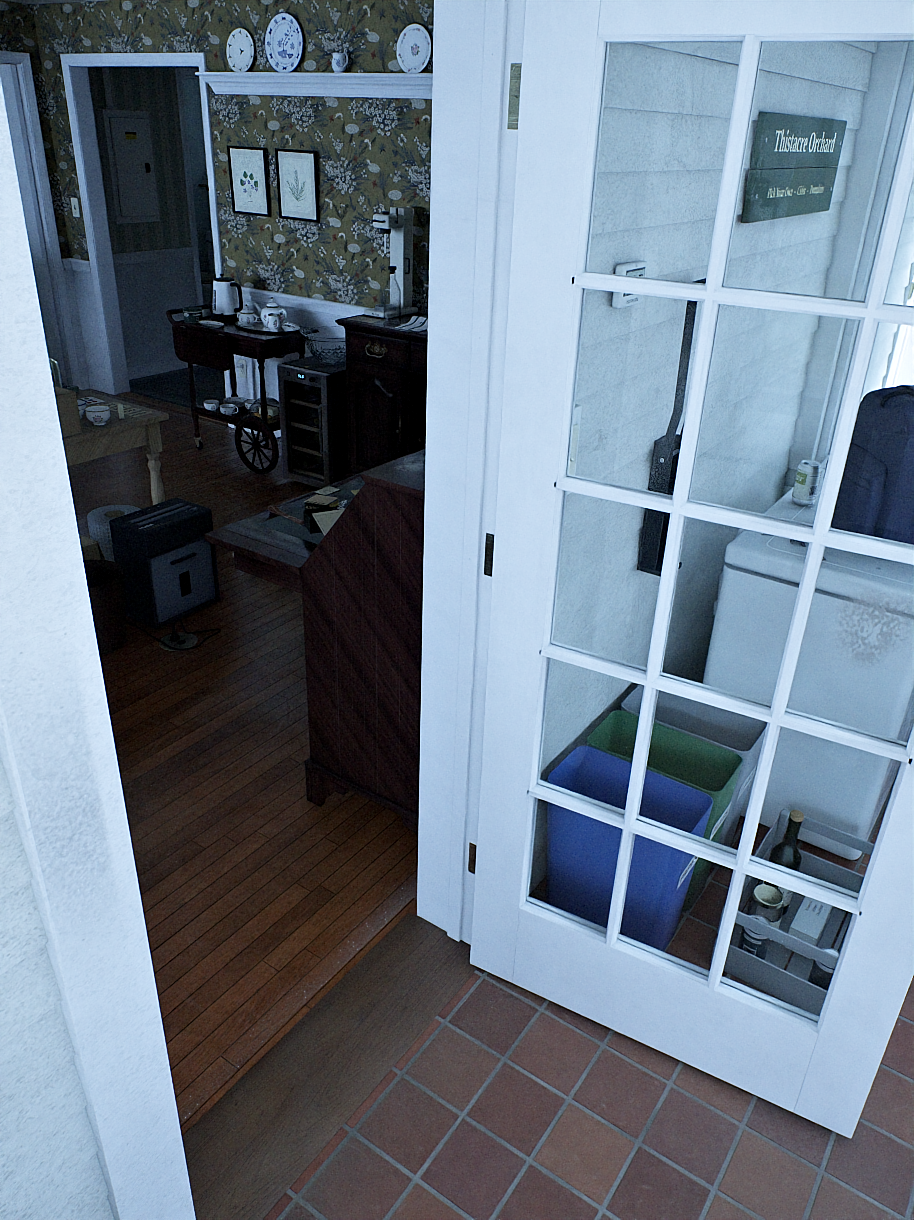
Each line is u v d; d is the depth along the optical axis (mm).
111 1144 1269
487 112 1439
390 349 4467
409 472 2156
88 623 981
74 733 1008
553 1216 1714
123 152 6285
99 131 6209
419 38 4288
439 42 1453
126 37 5311
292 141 4919
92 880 1095
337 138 4752
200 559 3694
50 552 917
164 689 3239
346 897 2401
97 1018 1172
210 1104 1884
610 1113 1898
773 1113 1911
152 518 3535
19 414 848
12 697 930
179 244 7013
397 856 2542
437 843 2191
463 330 1624
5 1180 1151
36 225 6110
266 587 3974
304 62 4696
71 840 1050
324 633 2427
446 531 1817
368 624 2317
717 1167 1807
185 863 2494
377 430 4706
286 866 2493
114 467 5249
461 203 1535
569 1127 1868
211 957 2214
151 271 6881
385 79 4397
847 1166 1818
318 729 2596
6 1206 1160
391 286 4716
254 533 2573
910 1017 2134
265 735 3019
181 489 4979
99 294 6283
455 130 1493
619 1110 1905
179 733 3011
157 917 2318
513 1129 1860
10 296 809
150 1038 1272
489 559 1781
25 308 823
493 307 1573
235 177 5210
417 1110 1889
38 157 5940
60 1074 1176
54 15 5571
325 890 2420
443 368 1678
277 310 5108
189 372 5363
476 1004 2122
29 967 1080
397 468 2178
